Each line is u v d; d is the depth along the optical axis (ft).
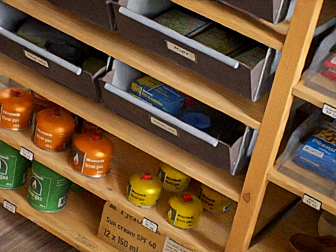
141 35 7.305
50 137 8.452
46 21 7.877
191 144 7.394
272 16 6.673
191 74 7.507
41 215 8.768
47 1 8.101
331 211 6.991
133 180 8.080
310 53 7.630
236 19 6.952
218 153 7.233
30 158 8.490
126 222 8.407
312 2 6.511
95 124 7.955
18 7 7.994
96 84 7.694
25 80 8.229
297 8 6.588
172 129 7.396
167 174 8.318
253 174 7.244
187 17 7.877
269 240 7.889
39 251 8.909
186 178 8.348
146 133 7.888
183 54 7.137
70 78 7.826
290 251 7.569
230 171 7.336
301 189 7.079
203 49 6.848
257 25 6.936
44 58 7.842
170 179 8.321
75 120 8.809
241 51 7.625
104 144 8.291
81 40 7.740
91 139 8.285
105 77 7.606
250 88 6.927
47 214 8.798
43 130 8.439
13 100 8.610
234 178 7.582
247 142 7.302
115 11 7.272
